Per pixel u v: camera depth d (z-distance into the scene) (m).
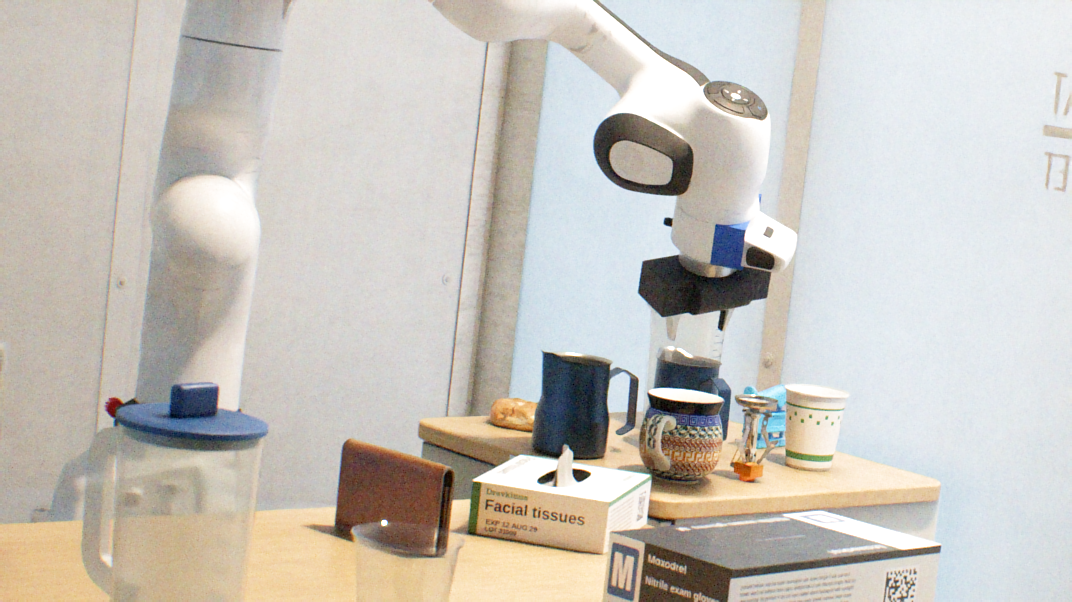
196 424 1.718
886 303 3.425
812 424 3.247
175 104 2.863
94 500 1.794
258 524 2.241
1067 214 3.235
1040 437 3.252
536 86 3.879
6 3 3.340
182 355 2.860
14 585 1.932
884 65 3.438
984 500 3.308
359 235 3.781
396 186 3.814
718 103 2.874
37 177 3.405
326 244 3.743
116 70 3.467
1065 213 3.237
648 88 2.952
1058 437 3.234
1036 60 3.274
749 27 3.601
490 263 3.937
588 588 2.167
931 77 3.386
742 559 2.021
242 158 2.919
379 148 3.785
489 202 3.932
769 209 3.566
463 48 3.864
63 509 2.847
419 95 3.821
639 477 2.418
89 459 1.796
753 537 2.105
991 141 3.318
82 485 2.836
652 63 2.998
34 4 3.368
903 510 3.255
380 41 3.761
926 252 3.383
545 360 3.151
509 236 3.910
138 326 3.542
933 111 3.382
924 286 3.384
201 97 2.845
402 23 3.783
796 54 3.538
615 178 2.914
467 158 3.896
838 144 3.487
